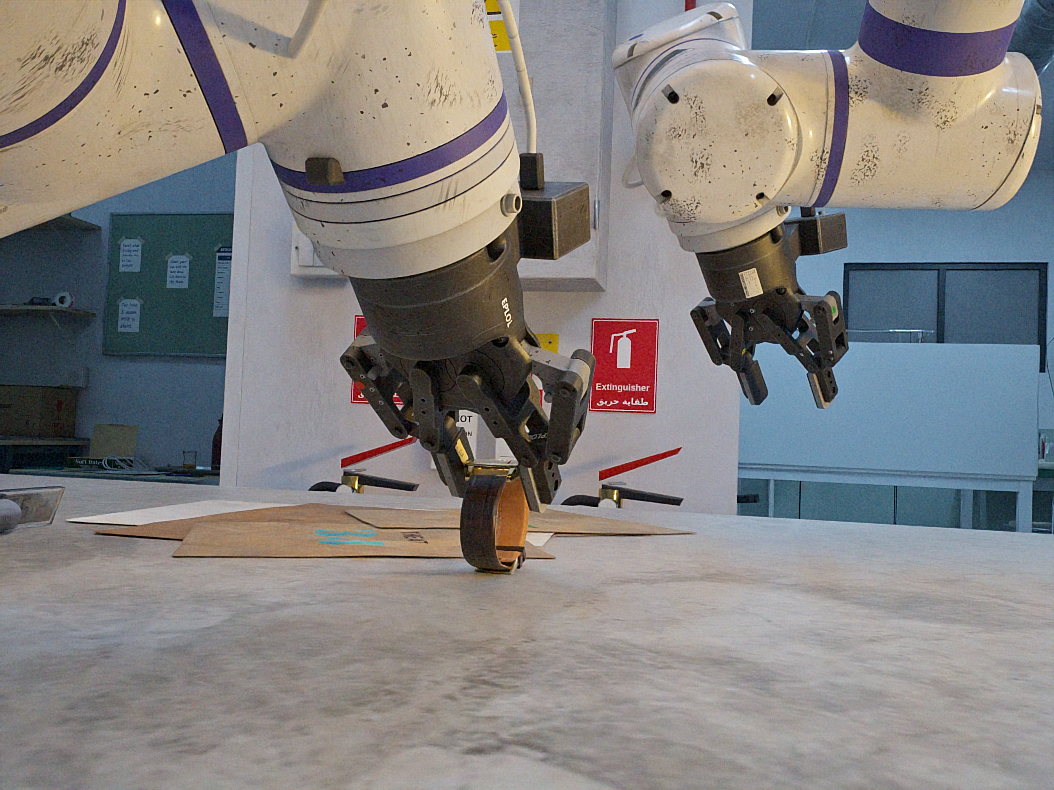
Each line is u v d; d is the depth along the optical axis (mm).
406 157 352
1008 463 4044
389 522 727
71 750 218
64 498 906
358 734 237
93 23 245
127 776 203
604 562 587
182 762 213
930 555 708
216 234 4028
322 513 810
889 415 4164
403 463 1482
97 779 201
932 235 7068
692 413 1392
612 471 1303
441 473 533
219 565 512
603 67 1337
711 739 244
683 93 569
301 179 365
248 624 362
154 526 669
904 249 7104
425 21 330
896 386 4164
